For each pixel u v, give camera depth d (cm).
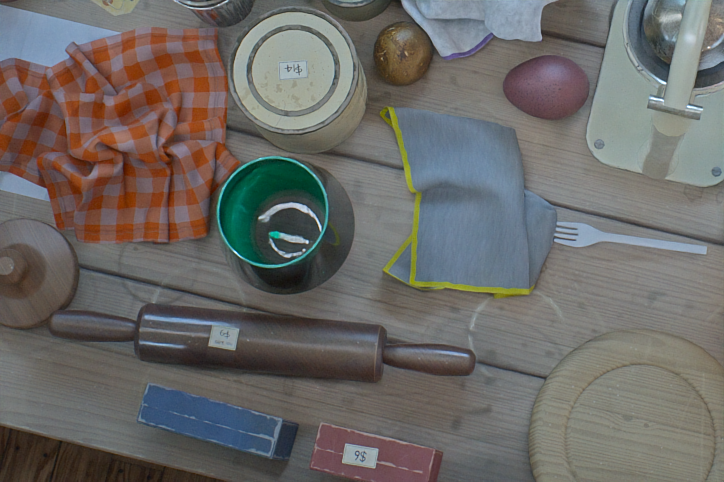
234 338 187.2
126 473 266.0
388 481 175.9
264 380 191.6
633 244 193.2
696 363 189.9
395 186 195.4
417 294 193.3
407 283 191.2
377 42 194.4
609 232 194.5
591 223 194.7
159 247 194.2
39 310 190.9
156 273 193.7
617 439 188.5
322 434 176.7
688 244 193.6
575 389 189.4
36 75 197.5
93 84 195.0
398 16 198.9
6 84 196.0
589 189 195.4
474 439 190.5
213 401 178.8
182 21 198.8
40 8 199.1
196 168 193.7
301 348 187.2
